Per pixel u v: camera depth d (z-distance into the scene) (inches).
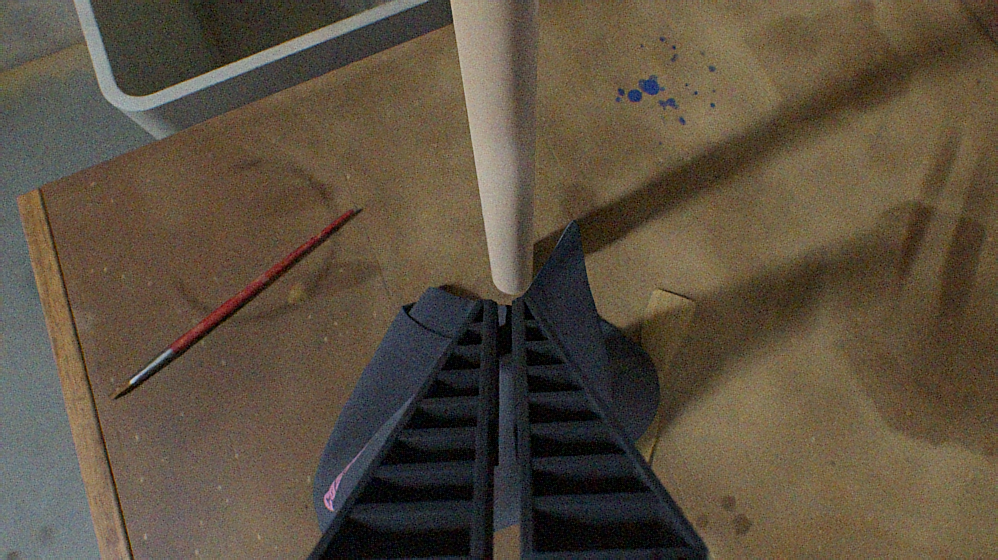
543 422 6.05
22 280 56.22
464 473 5.29
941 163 17.27
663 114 18.07
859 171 17.32
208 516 15.61
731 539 14.93
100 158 59.25
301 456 15.91
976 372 15.72
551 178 17.68
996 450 15.20
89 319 17.16
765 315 16.35
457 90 18.59
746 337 16.22
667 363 15.98
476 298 16.83
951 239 16.68
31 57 62.16
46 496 50.98
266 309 17.01
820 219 16.99
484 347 6.65
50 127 60.41
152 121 21.50
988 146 17.34
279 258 17.40
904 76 18.04
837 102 17.92
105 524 15.67
